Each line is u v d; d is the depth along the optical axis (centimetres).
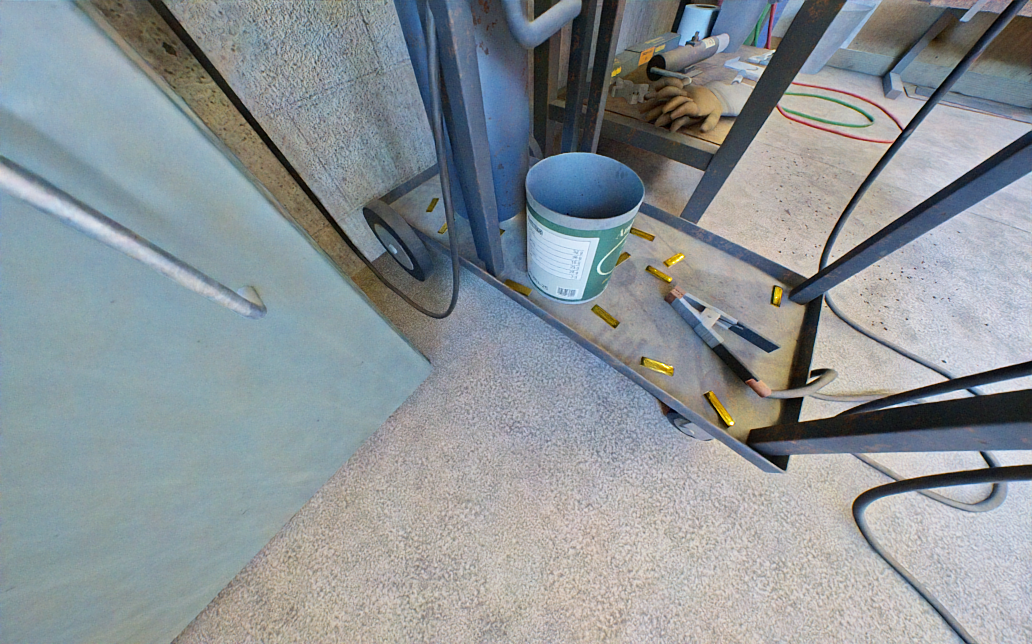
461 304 58.2
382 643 30.8
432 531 37.3
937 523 33.8
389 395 36.8
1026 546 31.6
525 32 10.8
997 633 27.7
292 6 31.9
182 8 25.7
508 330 54.4
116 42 8.3
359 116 45.9
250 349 18.1
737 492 37.8
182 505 19.6
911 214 25.9
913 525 33.9
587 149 46.6
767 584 32.0
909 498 35.6
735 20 78.8
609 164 33.9
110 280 11.0
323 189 48.2
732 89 55.8
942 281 56.5
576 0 11.9
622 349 37.6
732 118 57.7
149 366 13.8
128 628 21.1
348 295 22.7
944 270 58.3
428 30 18.2
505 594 33.2
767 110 40.0
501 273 45.7
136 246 9.2
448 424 45.4
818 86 123.2
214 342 15.9
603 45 33.5
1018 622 28.0
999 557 31.3
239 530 26.4
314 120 41.1
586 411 45.6
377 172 54.7
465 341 53.5
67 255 9.7
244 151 36.4
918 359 45.9
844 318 51.0
